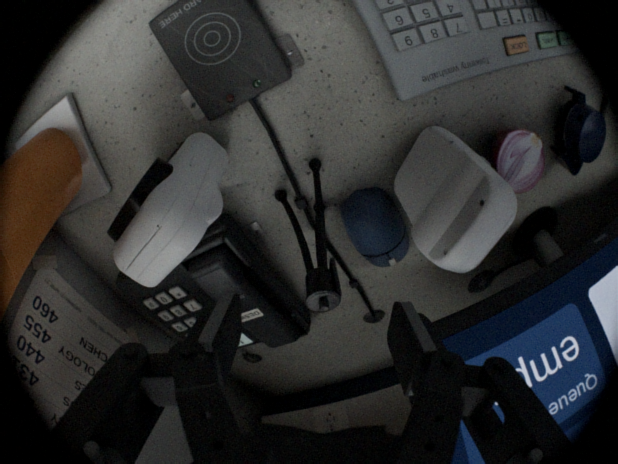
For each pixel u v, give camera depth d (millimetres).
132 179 257
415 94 223
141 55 180
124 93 199
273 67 199
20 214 134
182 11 154
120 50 170
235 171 270
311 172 279
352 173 284
